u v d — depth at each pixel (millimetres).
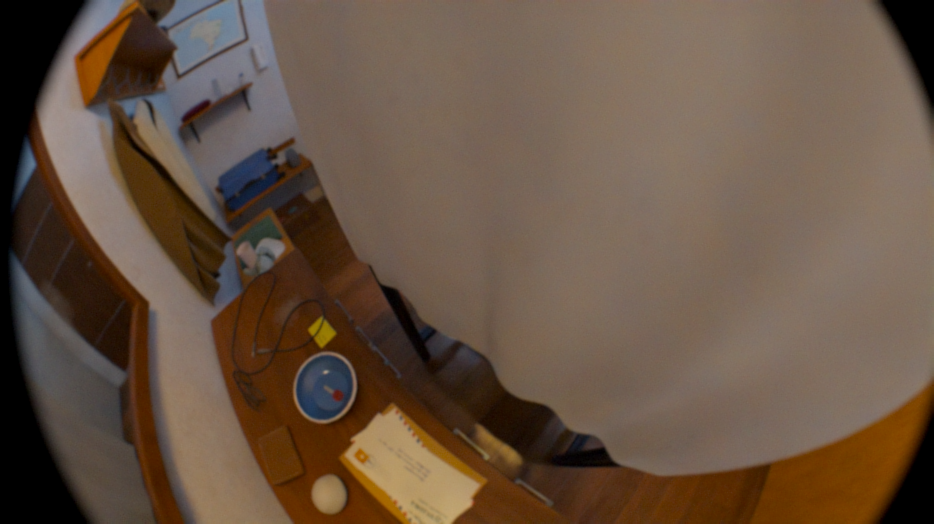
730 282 101
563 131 114
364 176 344
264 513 248
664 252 132
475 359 1351
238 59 1100
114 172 229
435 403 1202
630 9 61
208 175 1371
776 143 58
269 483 322
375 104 205
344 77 215
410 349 1390
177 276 496
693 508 700
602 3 64
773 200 68
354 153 323
